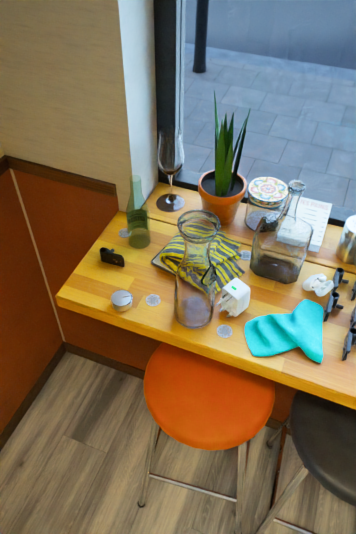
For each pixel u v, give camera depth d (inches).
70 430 72.18
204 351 39.58
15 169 52.50
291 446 70.76
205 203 47.41
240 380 49.25
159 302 42.24
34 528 63.43
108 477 67.60
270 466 68.78
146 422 73.03
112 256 44.74
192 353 51.43
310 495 66.29
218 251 45.31
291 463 69.11
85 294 42.90
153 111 47.71
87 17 37.37
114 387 77.02
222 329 40.25
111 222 49.60
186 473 68.00
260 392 48.47
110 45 38.22
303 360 38.33
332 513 64.87
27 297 64.91
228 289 39.64
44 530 63.26
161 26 42.12
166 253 43.87
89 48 39.14
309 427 46.04
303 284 42.98
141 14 39.59
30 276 64.10
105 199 51.00
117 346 73.60
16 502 65.53
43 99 44.71
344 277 44.48
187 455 69.69
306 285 42.55
